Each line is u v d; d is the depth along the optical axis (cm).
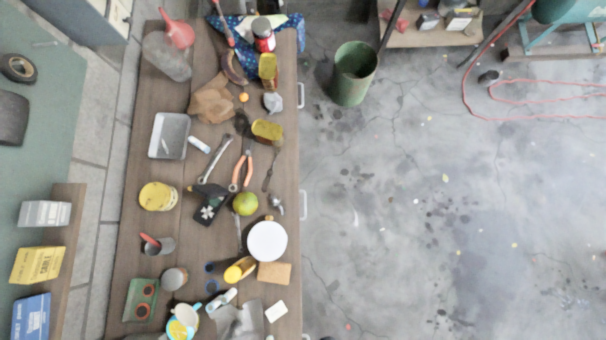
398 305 151.6
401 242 159.4
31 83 55.8
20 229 53.0
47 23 61.4
